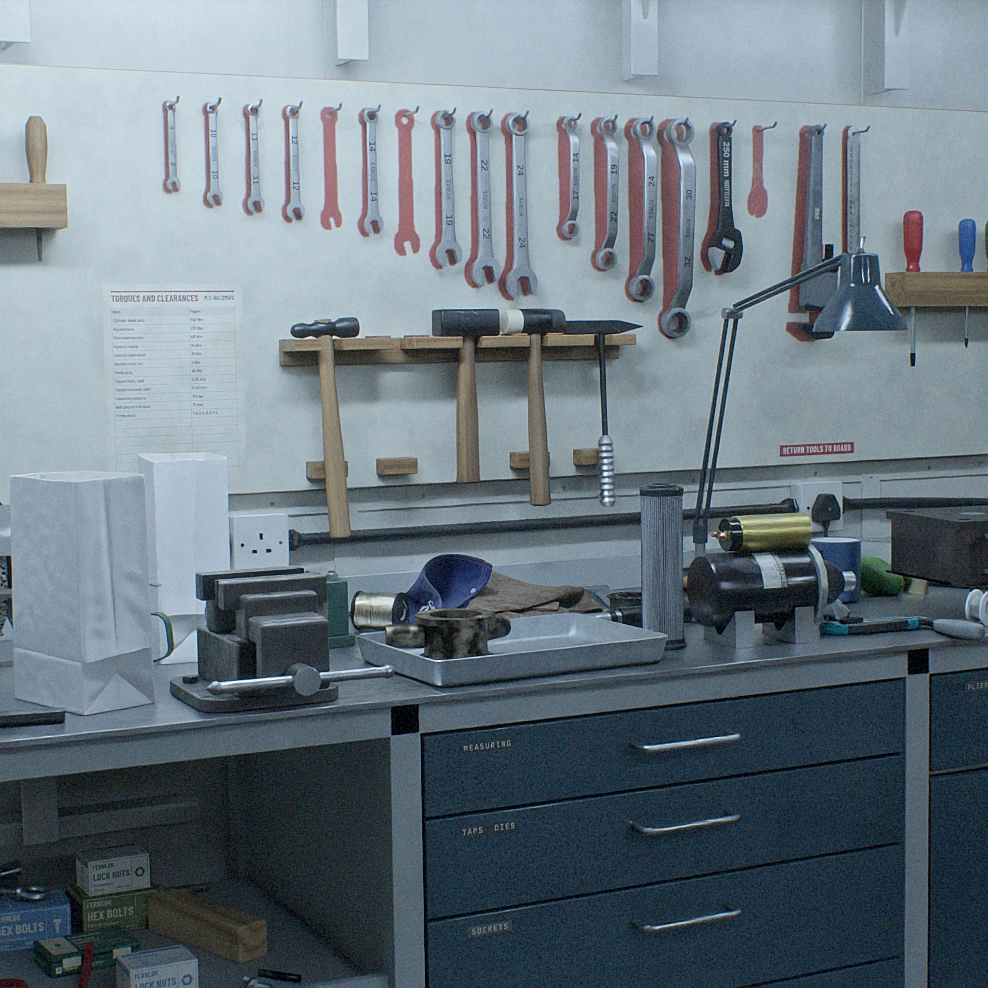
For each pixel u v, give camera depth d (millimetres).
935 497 3371
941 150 3295
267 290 2769
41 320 2627
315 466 2783
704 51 3095
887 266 3261
